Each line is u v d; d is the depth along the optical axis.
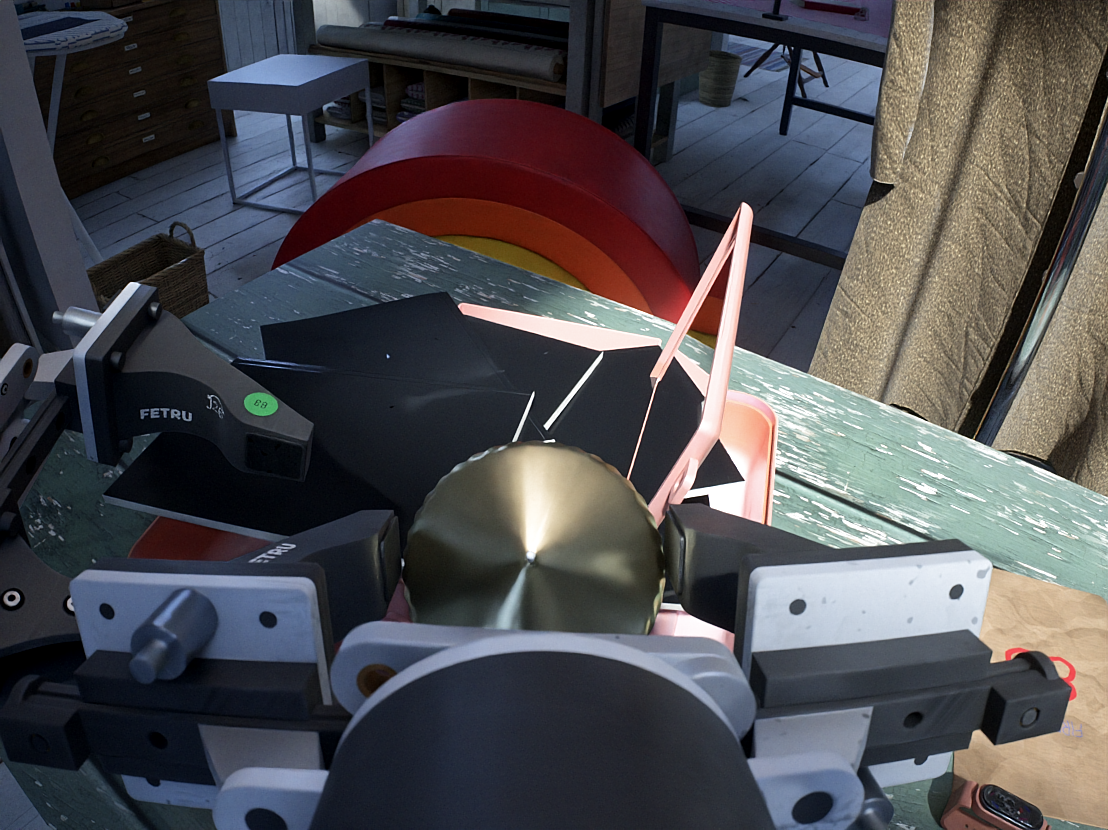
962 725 0.105
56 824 0.346
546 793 0.056
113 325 0.200
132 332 0.208
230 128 3.398
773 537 0.154
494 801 0.055
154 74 2.882
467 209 1.605
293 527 0.339
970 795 0.361
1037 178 0.812
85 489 0.567
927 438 0.675
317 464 0.379
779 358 2.029
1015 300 0.923
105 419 0.202
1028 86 0.776
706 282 0.449
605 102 2.371
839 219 2.858
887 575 0.109
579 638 0.083
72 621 0.139
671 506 0.182
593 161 1.697
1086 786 0.391
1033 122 0.789
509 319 0.573
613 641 0.092
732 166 3.266
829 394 0.724
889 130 0.869
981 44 0.763
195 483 0.363
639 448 0.417
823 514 0.591
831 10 2.083
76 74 2.558
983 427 0.779
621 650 0.082
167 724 0.097
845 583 0.109
